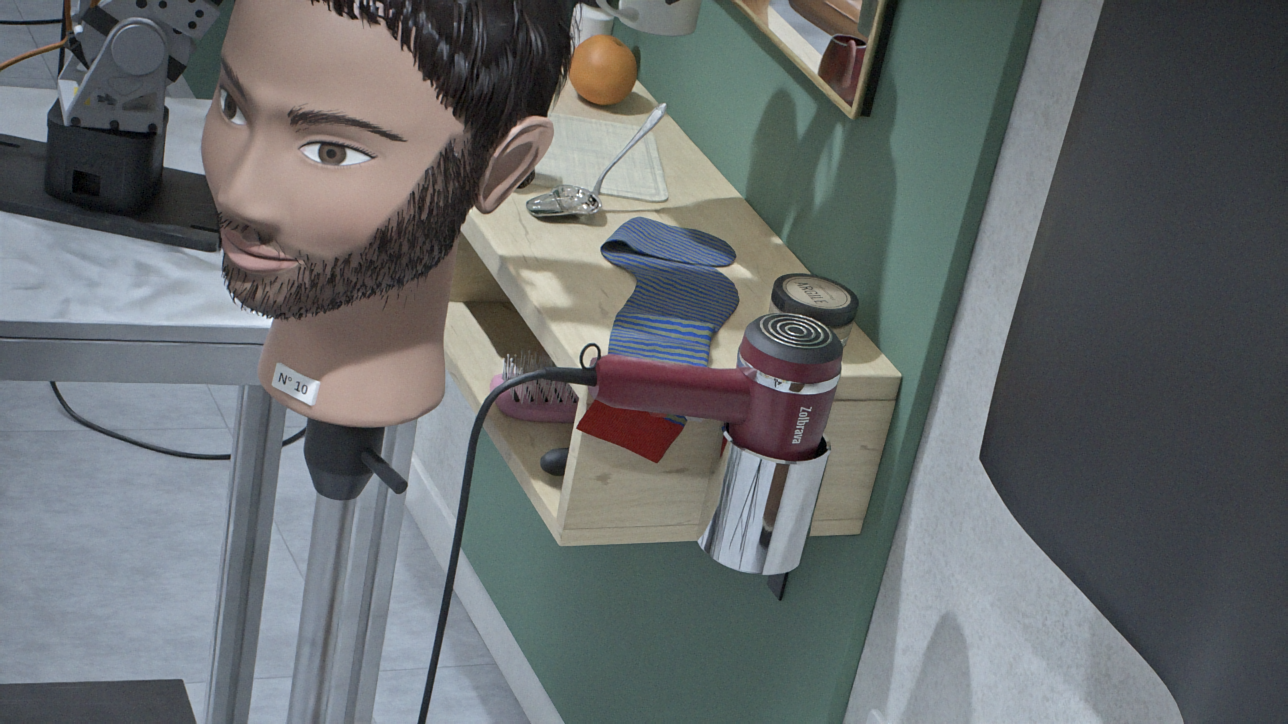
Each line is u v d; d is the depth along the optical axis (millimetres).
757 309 2297
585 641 2940
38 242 2040
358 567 2172
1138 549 1825
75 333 1953
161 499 3373
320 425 1377
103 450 3442
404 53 1199
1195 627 1768
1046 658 2116
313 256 1242
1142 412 1807
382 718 3078
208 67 4196
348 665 2228
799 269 2390
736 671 2593
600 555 2884
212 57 4171
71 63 2091
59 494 3328
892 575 2336
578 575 2945
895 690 2346
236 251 1247
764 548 2155
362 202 1223
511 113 1255
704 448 2208
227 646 2658
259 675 3095
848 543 2364
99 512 3314
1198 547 1765
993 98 2092
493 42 1221
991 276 2151
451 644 3243
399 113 1210
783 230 2436
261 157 1214
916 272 2221
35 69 4427
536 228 2335
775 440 2105
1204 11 1708
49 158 2074
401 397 1345
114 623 3117
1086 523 1876
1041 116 2068
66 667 3022
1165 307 1773
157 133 2076
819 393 2088
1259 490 1696
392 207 1231
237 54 1213
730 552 2161
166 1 2014
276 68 1196
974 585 2210
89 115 2048
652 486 2209
